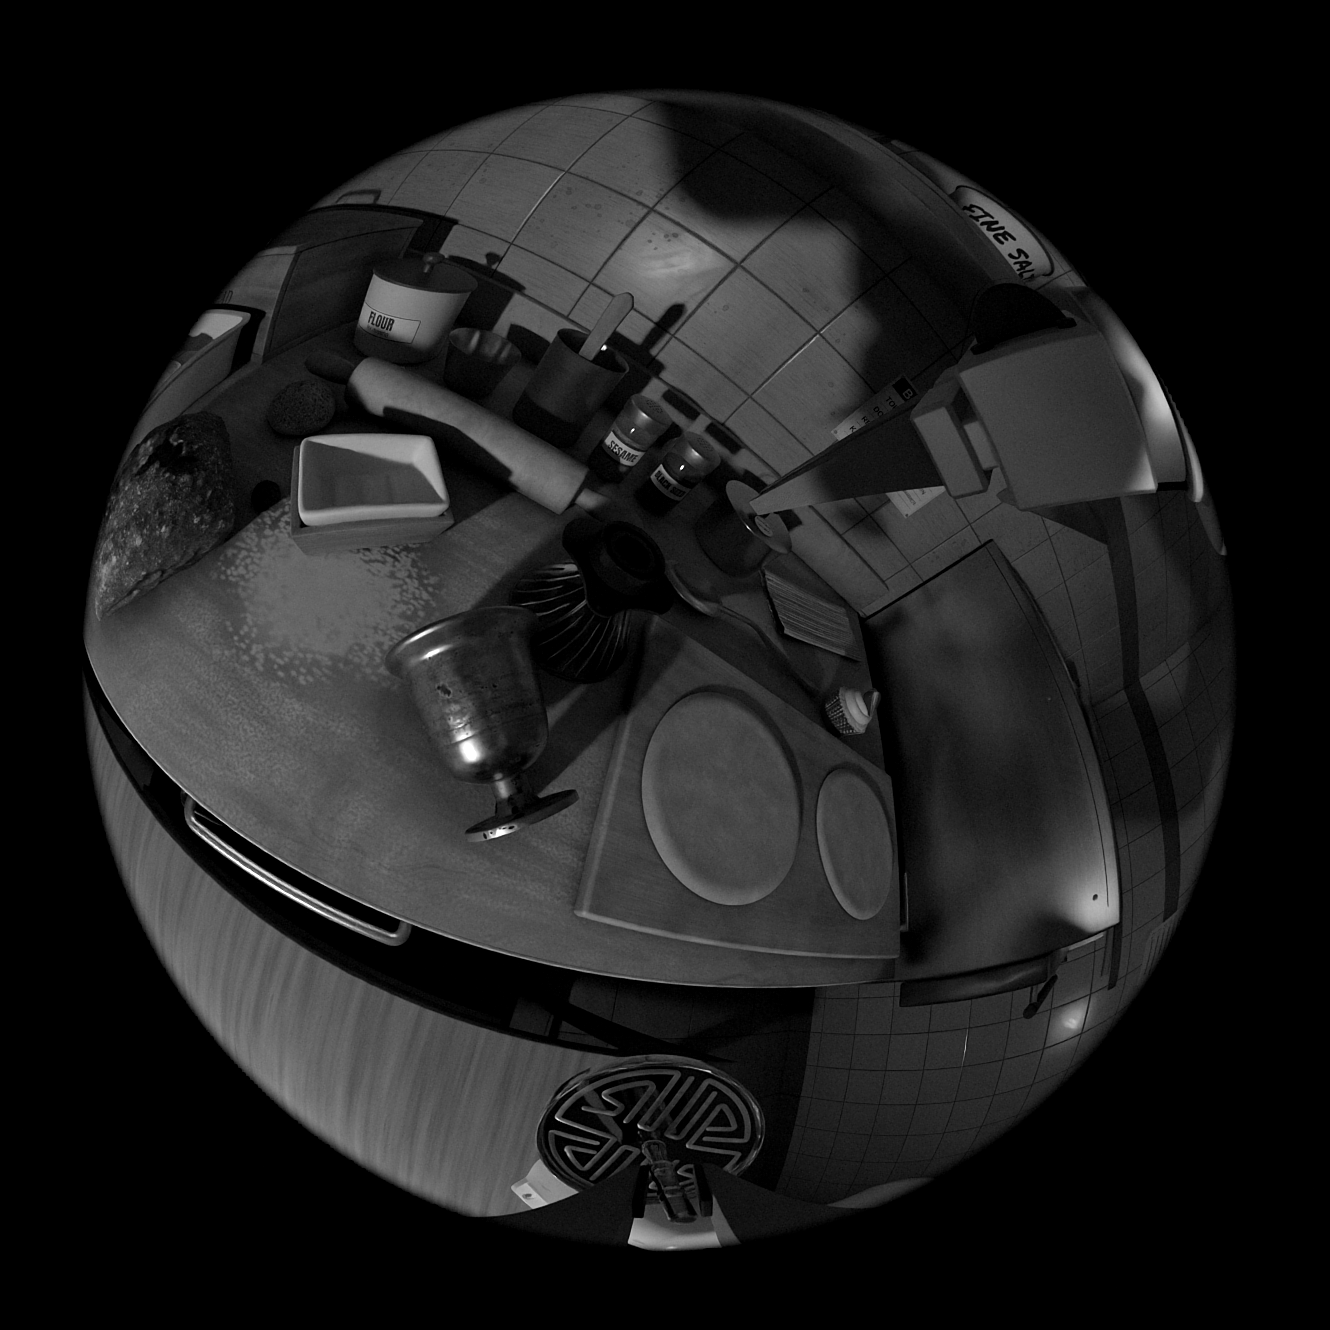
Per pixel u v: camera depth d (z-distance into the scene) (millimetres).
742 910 309
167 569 133
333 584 239
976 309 51
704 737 364
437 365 398
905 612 752
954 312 364
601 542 277
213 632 167
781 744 435
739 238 366
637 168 282
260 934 203
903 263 333
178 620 148
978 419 64
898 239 295
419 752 237
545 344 507
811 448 609
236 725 164
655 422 418
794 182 271
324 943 504
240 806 149
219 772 146
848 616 785
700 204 329
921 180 111
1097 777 327
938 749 571
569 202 332
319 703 207
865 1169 538
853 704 513
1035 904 328
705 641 462
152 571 116
